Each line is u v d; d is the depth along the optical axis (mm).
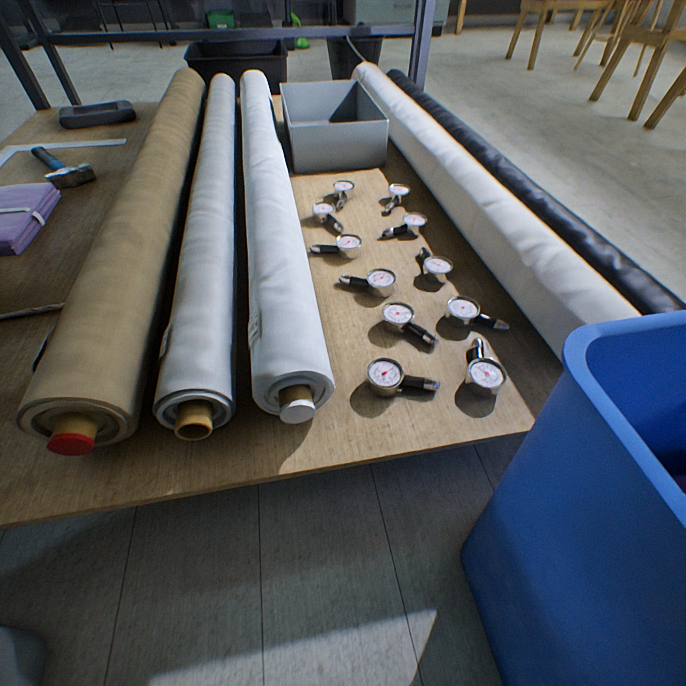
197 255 594
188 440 484
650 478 171
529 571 322
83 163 966
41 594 503
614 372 266
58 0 2923
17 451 473
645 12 1657
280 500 587
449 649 466
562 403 237
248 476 452
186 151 918
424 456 637
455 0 3375
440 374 557
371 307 656
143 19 3092
